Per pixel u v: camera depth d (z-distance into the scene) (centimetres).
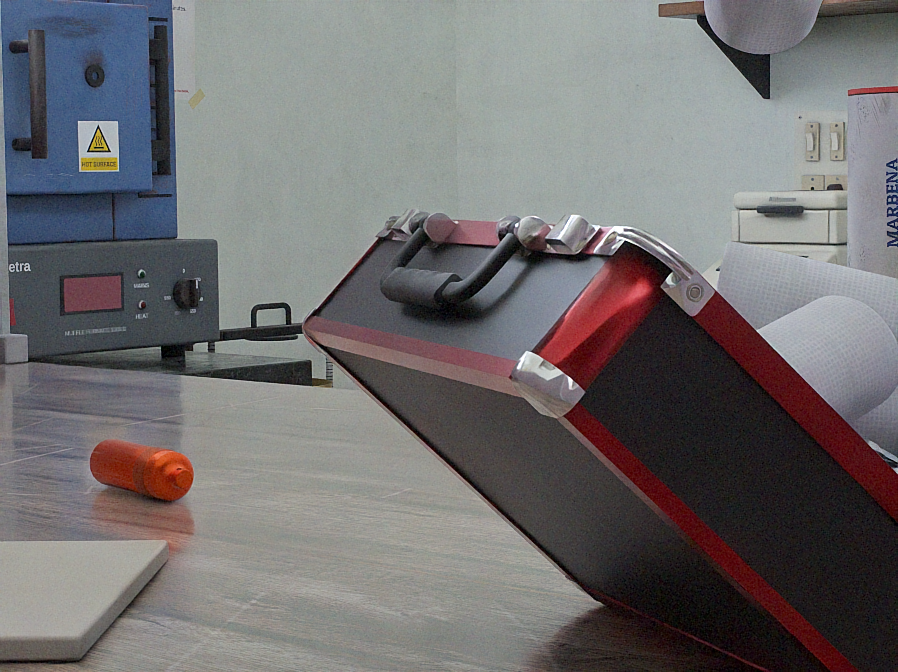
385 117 410.7
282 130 390.1
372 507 110.5
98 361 295.2
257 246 386.6
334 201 401.1
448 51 423.6
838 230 327.1
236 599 87.0
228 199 380.8
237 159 382.0
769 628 64.0
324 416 152.6
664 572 69.0
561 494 70.6
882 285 79.4
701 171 386.3
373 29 407.1
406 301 70.4
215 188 378.3
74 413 156.6
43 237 289.6
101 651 77.7
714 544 60.2
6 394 171.1
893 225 118.9
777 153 374.8
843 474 61.7
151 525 105.7
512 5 414.4
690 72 386.5
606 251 60.2
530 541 84.6
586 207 405.1
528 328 61.4
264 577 91.6
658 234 393.8
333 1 398.6
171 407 159.8
